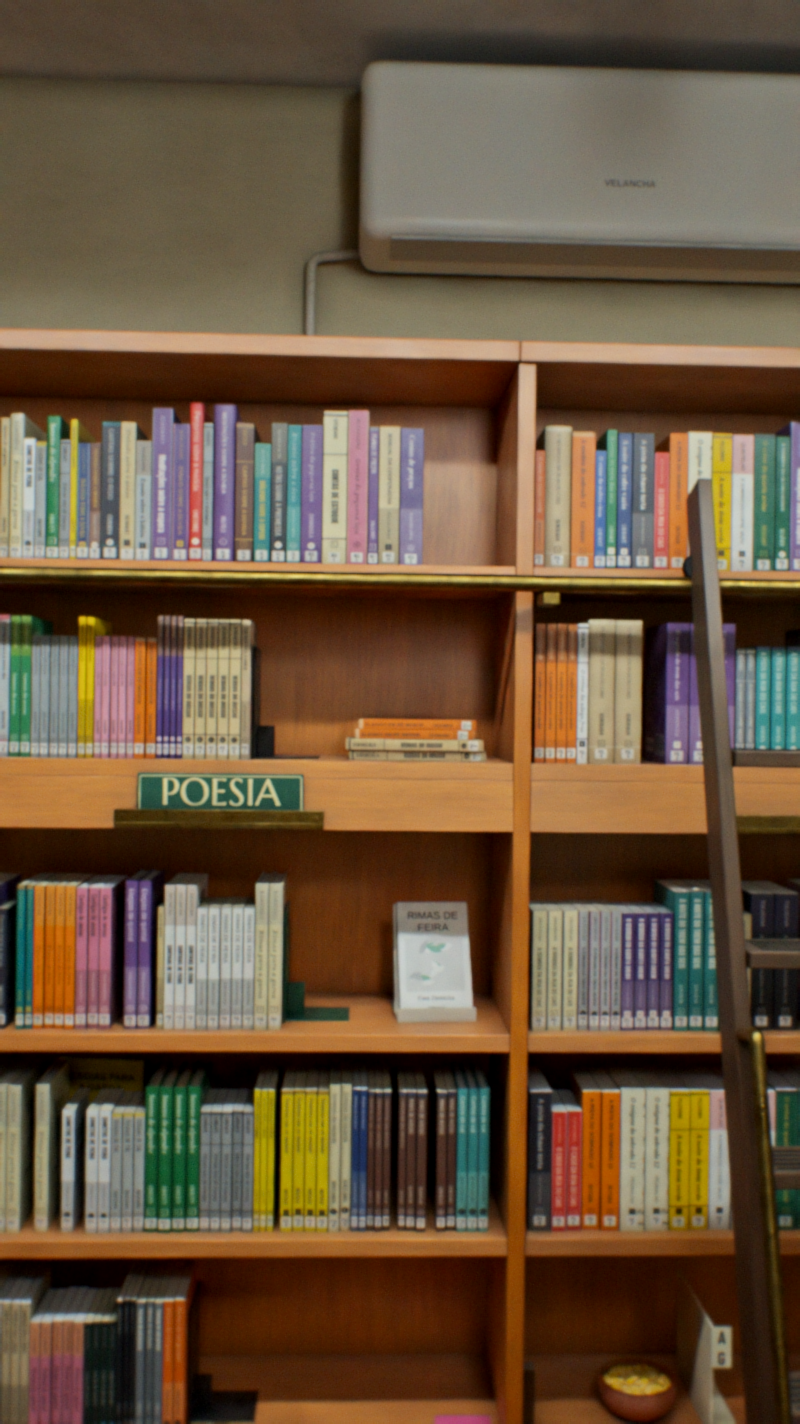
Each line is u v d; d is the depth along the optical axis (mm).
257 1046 1889
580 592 1844
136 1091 2020
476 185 2001
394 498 1930
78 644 1914
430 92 1999
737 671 1949
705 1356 1965
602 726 1942
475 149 2002
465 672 2188
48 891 1908
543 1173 1935
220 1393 2045
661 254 2060
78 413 2162
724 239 2025
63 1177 1909
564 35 2012
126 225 2178
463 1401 2034
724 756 1705
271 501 1923
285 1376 2103
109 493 1913
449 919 2055
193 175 2183
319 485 1926
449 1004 1990
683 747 1944
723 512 1950
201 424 1920
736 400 2115
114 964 1941
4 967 1904
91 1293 1997
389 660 2182
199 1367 2128
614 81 2011
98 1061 2077
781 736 1949
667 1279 2199
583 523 1942
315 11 1952
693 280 2200
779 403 2131
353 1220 1924
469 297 2201
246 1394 2043
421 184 1998
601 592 1844
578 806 1905
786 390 2045
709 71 2120
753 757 1695
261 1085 1945
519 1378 1900
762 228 2021
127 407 2165
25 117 2171
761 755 1696
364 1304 2178
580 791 1905
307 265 2156
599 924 1937
